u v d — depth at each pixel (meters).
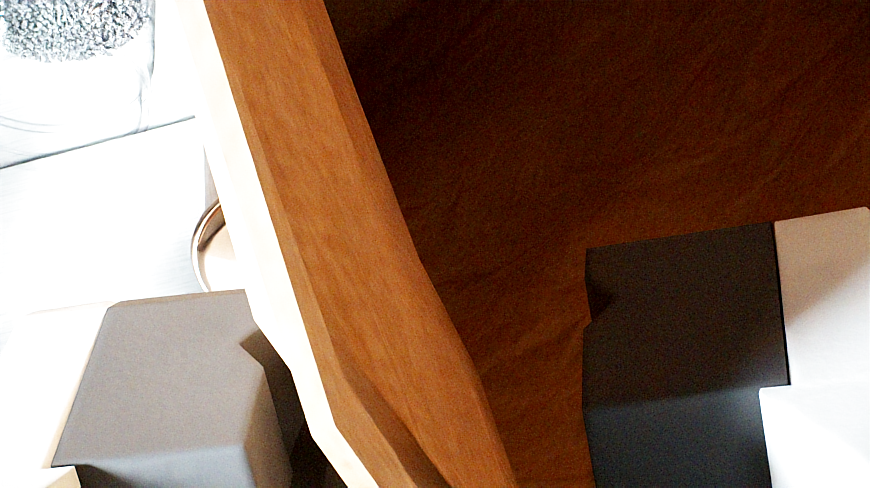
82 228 0.946
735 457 0.103
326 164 0.142
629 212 0.296
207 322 0.115
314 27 0.205
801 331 0.104
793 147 0.285
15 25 0.872
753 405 0.101
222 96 0.084
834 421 0.097
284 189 0.128
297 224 0.127
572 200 0.322
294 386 0.116
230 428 0.106
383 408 0.113
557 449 0.251
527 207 0.331
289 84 0.139
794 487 0.101
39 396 0.111
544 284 0.287
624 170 0.317
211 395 0.109
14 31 0.877
